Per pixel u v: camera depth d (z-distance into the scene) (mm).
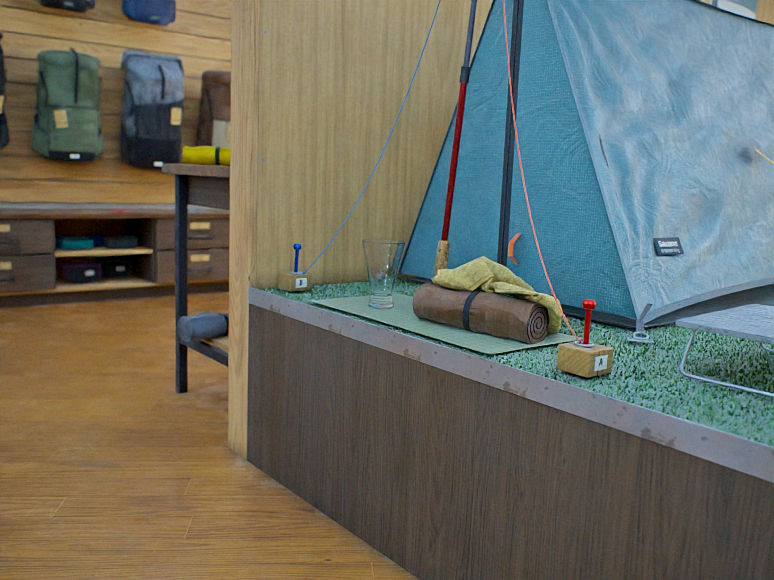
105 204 4318
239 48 1811
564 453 1104
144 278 4222
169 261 4141
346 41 1926
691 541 952
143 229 4186
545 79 1643
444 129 2173
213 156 2307
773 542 870
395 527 1440
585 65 1663
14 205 4024
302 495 1709
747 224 1922
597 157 1595
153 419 2196
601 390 1091
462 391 1268
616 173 1624
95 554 1433
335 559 1451
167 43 4380
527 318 1323
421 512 1375
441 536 1335
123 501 1660
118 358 2855
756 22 2329
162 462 1885
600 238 1555
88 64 3852
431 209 1963
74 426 2112
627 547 1028
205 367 2779
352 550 1488
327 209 1965
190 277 4231
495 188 1779
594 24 1746
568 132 1602
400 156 2088
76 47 4079
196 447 1993
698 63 2026
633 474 1013
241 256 1871
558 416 1109
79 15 4065
